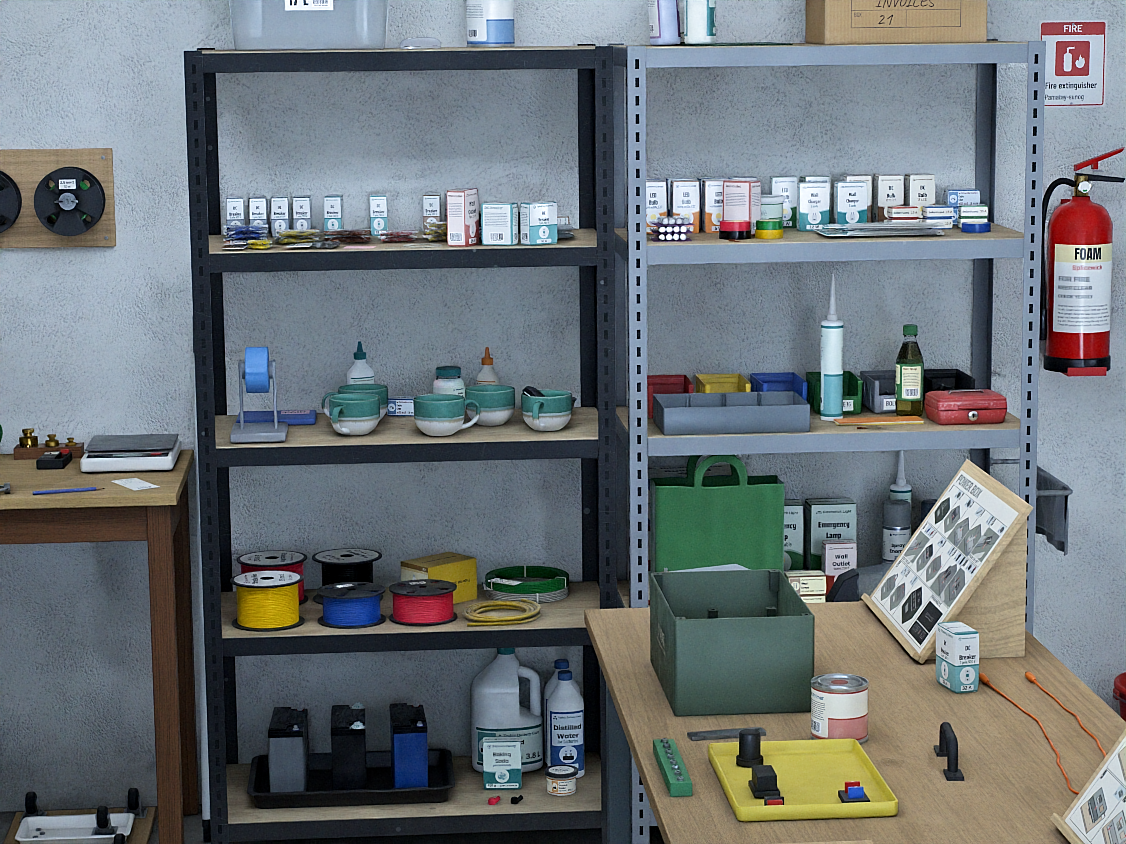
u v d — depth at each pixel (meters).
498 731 5.670
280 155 5.583
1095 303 5.616
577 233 5.530
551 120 5.619
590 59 5.165
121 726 5.766
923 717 3.461
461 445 5.275
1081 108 5.711
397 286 5.652
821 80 5.653
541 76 5.601
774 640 3.469
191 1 5.513
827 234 5.342
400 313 5.663
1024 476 5.382
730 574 3.754
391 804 5.482
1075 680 3.644
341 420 5.334
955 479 4.081
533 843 5.516
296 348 5.657
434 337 5.678
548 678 5.829
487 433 5.375
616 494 5.765
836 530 5.710
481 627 5.364
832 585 5.623
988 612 3.764
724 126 5.653
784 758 3.267
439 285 5.659
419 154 5.608
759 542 5.395
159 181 5.571
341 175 5.602
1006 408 5.433
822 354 5.480
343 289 5.643
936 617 3.775
